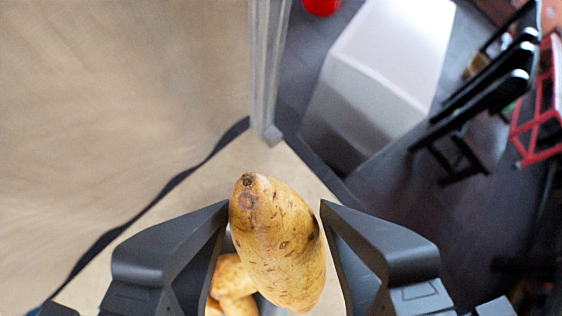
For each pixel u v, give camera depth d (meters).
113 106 0.212
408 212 1.404
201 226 0.098
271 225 0.115
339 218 0.111
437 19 0.865
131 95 0.215
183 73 0.262
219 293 0.313
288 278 0.123
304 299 0.134
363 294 0.096
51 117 0.162
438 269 0.067
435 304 0.059
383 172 1.459
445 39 0.830
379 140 0.974
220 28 0.260
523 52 0.766
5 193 0.148
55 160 0.196
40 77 0.128
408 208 1.414
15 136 0.136
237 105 0.453
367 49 0.754
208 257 0.110
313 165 0.504
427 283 0.066
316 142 1.311
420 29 0.824
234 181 0.478
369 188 1.427
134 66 0.189
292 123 1.491
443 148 1.554
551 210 1.531
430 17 0.861
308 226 0.129
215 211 0.117
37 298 0.313
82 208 0.282
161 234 0.083
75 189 0.248
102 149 0.251
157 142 0.323
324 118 1.074
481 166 1.056
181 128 0.332
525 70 0.708
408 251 0.071
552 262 0.822
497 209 1.469
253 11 0.224
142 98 0.229
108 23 0.137
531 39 0.800
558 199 1.579
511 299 1.036
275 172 0.490
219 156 0.488
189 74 0.276
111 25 0.140
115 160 0.286
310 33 1.710
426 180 1.473
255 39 0.264
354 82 0.783
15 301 0.246
